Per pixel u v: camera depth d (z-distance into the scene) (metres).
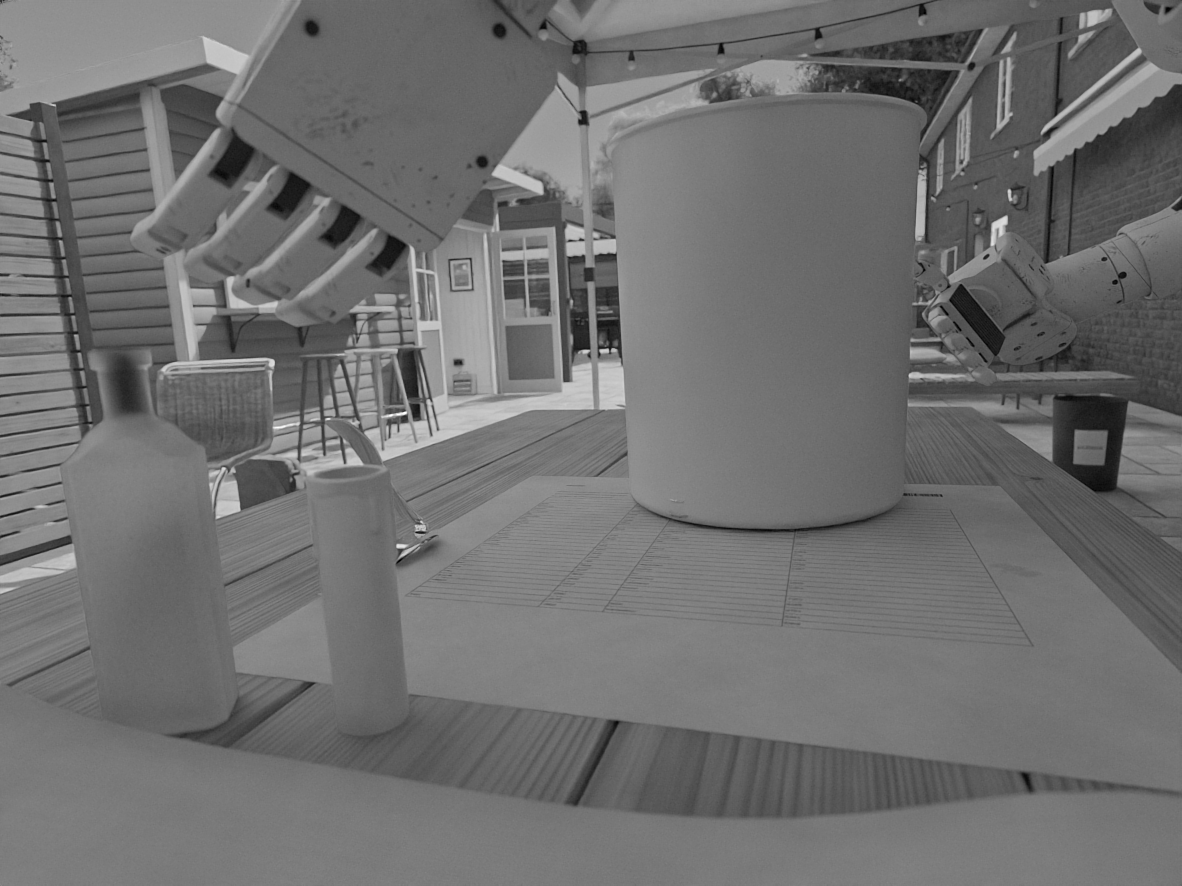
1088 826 0.147
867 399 0.502
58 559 3.141
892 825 0.166
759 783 0.243
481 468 0.792
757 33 3.927
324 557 0.272
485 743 0.273
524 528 0.554
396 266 0.284
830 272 0.476
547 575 0.449
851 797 0.234
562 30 4.020
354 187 0.251
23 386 3.136
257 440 3.137
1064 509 0.538
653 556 0.475
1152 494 3.346
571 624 0.376
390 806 0.205
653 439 0.547
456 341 9.588
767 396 0.491
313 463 5.140
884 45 19.561
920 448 0.788
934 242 18.121
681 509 0.536
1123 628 0.342
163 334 4.821
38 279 3.191
